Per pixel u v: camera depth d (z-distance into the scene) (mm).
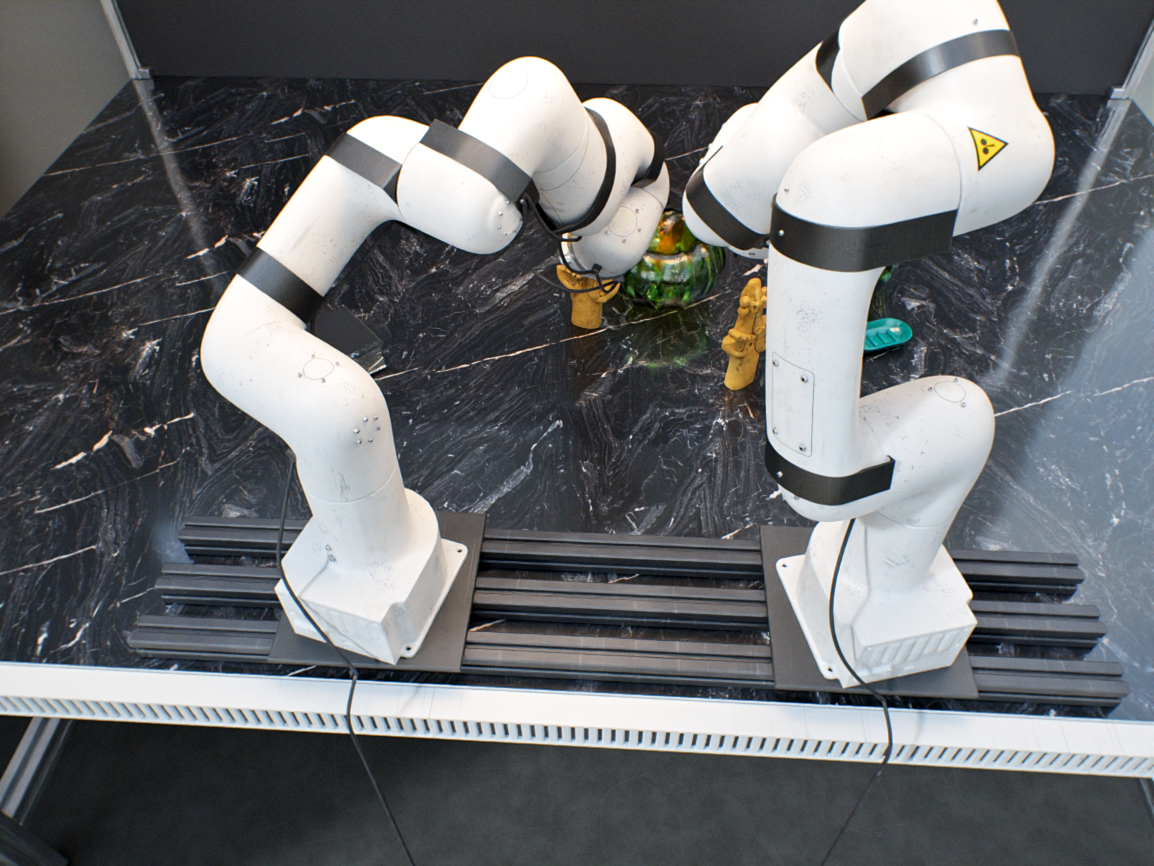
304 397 635
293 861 1512
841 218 483
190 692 813
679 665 793
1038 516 945
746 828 1545
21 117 2015
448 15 1588
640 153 813
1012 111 505
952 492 651
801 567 824
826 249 493
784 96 628
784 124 618
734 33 1581
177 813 1569
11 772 1398
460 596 838
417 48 1636
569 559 883
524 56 1635
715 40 1592
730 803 1575
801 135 615
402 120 716
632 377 1101
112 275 1256
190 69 1692
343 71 1677
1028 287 1222
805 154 501
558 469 996
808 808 1568
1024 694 790
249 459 1010
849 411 547
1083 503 957
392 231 1328
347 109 1600
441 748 1649
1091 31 1542
